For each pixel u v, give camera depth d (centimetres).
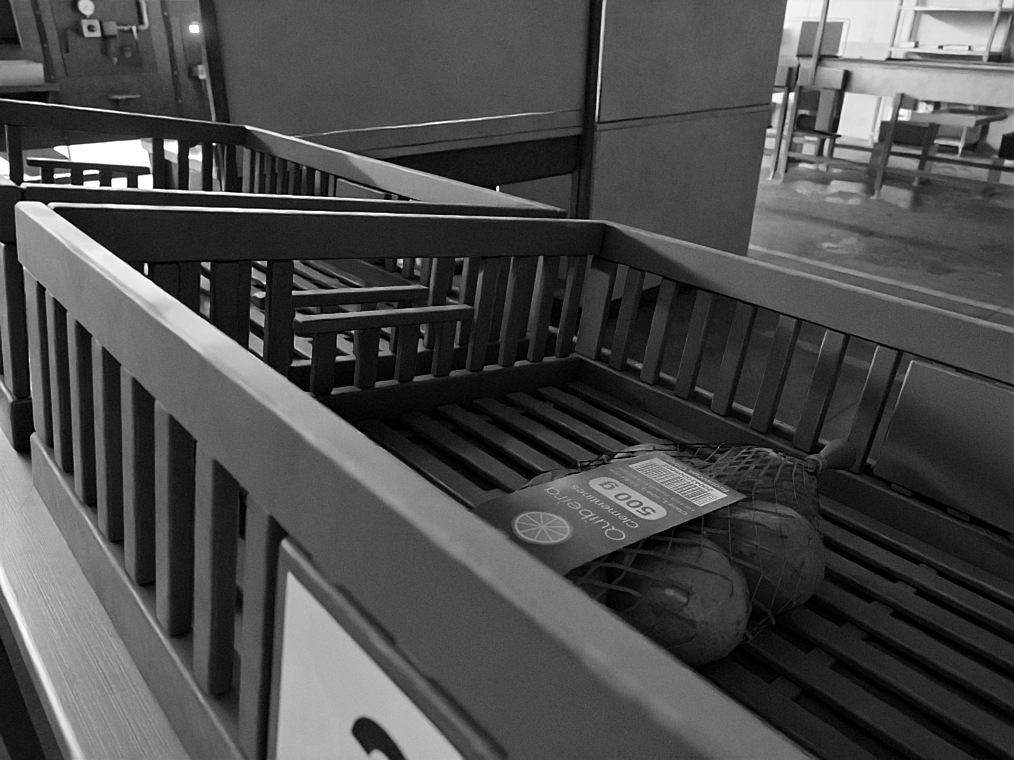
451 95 252.8
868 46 872.5
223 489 20.2
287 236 40.5
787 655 31.9
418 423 49.0
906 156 651.9
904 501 44.3
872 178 679.4
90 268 25.2
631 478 32.9
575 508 29.7
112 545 28.8
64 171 603.5
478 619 11.9
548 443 49.3
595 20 280.4
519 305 54.8
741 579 29.2
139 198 39.8
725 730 9.2
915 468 43.7
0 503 35.5
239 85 205.7
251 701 19.9
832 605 36.3
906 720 29.2
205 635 21.9
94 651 27.6
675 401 55.4
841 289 45.5
